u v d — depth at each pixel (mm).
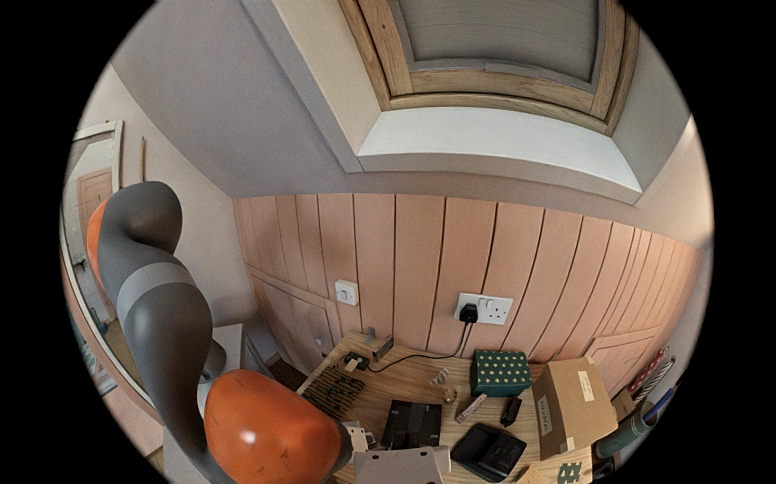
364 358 492
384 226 481
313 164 413
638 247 181
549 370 270
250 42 130
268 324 989
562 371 245
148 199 115
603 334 267
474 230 396
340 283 563
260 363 719
